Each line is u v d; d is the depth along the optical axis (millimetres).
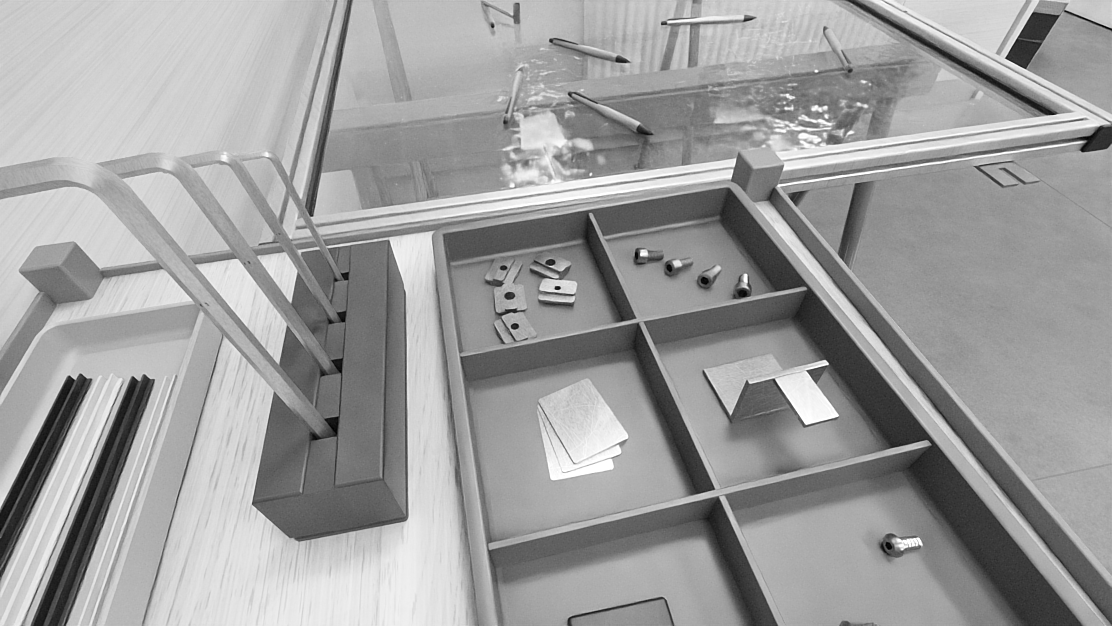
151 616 215
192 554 231
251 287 344
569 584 213
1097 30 2585
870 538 220
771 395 247
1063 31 2593
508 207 476
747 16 772
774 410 260
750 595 199
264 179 852
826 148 520
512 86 646
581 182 498
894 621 200
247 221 764
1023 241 1584
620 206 342
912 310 1418
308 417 208
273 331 317
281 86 1009
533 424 263
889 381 241
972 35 1962
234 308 332
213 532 237
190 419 265
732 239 351
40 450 262
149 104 569
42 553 227
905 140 525
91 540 231
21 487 248
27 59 415
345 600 216
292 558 228
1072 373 1264
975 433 245
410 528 234
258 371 184
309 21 1294
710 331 295
